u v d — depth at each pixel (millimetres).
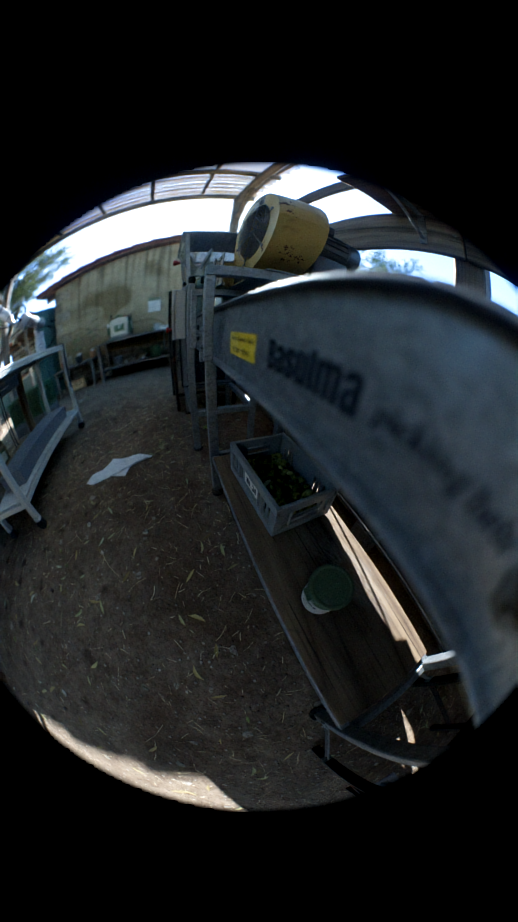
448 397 54
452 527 64
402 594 625
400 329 61
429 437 69
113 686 292
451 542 64
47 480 870
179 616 541
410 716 214
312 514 560
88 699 199
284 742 240
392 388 80
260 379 220
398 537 89
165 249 1479
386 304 59
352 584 359
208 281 230
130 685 320
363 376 95
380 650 311
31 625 283
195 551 727
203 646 482
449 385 51
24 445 634
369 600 410
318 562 487
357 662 298
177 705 313
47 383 1027
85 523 723
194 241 420
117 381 2488
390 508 101
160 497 897
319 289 92
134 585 587
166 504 871
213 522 831
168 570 655
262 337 187
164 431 1327
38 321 366
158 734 202
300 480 625
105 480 935
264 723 301
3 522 418
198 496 926
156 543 726
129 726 187
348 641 338
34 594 390
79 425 1327
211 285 238
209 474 1039
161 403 1705
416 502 83
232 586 645
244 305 202
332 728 201
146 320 2518
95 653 358
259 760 176
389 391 83
